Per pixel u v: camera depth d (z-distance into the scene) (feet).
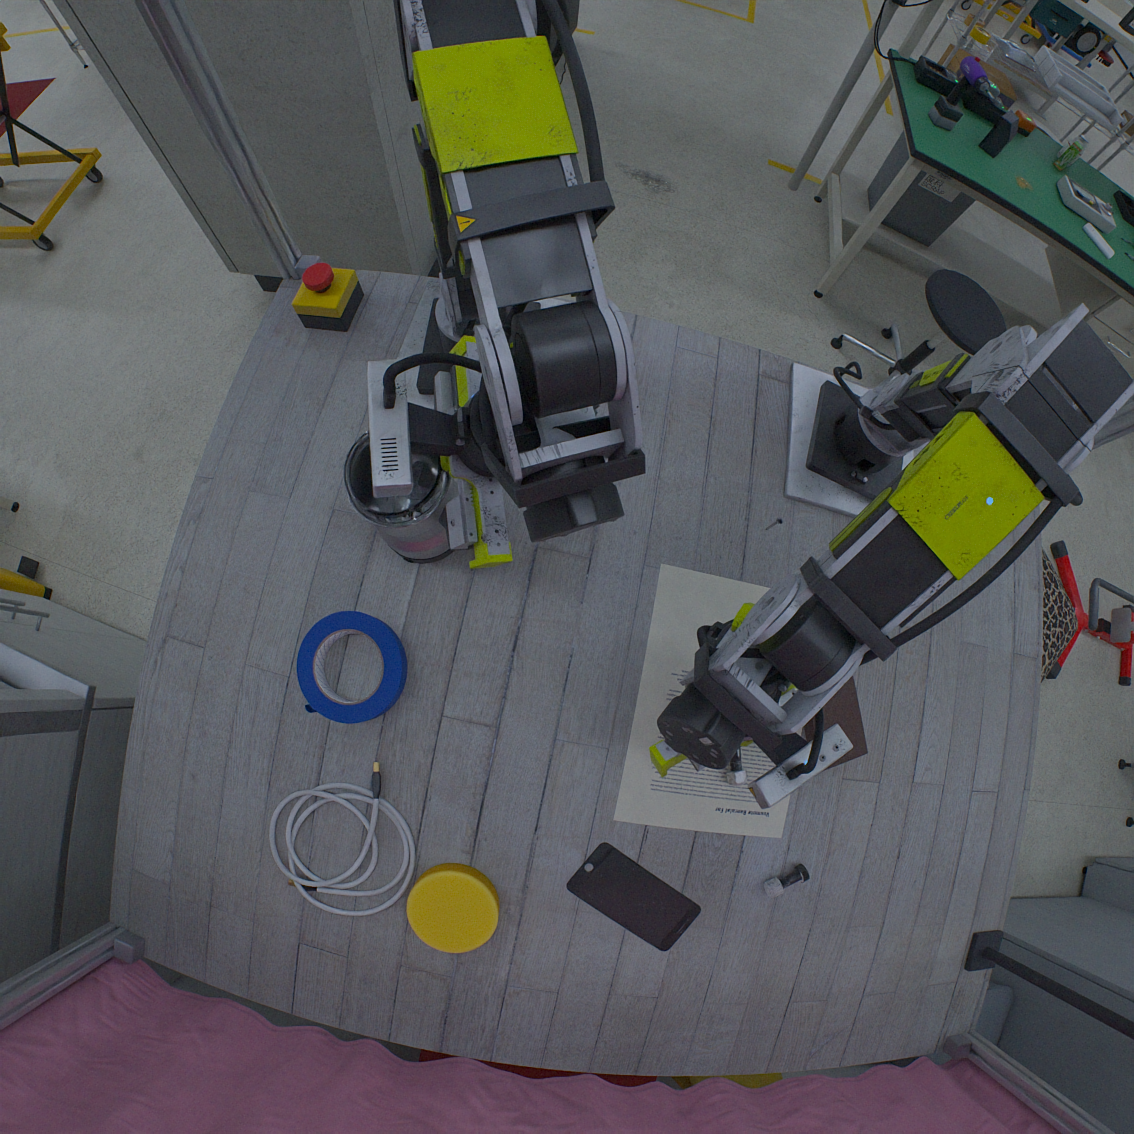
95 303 4.942
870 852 1.861
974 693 2.035
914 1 9.129
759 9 7.659
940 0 3.168
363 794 1.732
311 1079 1.262
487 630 1.884
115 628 4.330
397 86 2.848
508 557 1.289
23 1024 0.924
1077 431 0.724
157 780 1.638
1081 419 0.715
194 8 1.901
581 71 0.625
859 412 1.801
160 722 1.682
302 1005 1.536
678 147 6.213
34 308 4.844
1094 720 5.258
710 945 1.740
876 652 0.977
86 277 4.999
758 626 1.059
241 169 1.415
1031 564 2.200
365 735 1.772
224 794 1.666
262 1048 1.352
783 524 2.073
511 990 1.642
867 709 1.970
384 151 3.120
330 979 1.575
